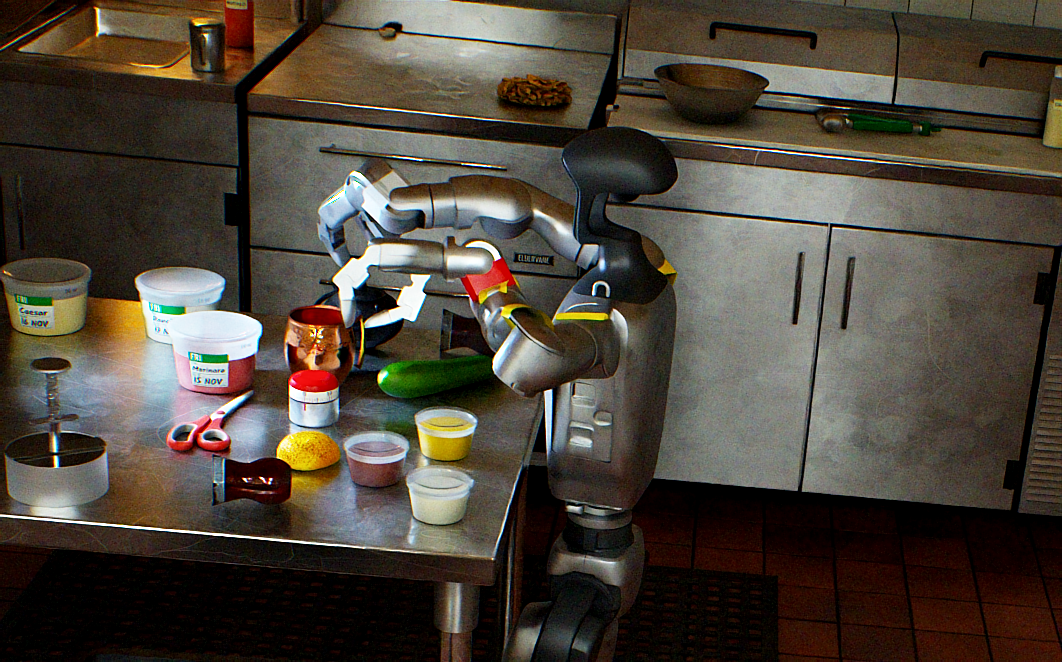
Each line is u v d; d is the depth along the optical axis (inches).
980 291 167.29
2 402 99.19
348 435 100.19
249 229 168.62
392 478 94.97
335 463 96.92
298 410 100.17
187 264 166.54
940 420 172.40
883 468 174.30
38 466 88.44
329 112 159.80
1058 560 180.79
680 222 164.06
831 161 161.68
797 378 170.39
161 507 90.44
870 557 177.02
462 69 174.86
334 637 153.29
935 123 172.73
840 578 172.49
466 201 101.20
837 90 171.04
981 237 165.40
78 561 159.59
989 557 179.74
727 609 164.41
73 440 91.08
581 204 95.14
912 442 173.26
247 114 164.29
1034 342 169.41
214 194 163.95
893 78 170.69
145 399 101.52
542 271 165.66
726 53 169.96
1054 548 183.21
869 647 161.45
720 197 163.40
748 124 165.72
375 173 100.54
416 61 175.72
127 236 165.36
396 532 90.75
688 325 168.05
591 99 169.94
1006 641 165.09
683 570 170.05
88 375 103.56
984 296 167.49
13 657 145.05
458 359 107.24
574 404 97.75
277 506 91.86
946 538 182.53
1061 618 170.09
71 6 178.80
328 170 161.49
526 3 188.93
